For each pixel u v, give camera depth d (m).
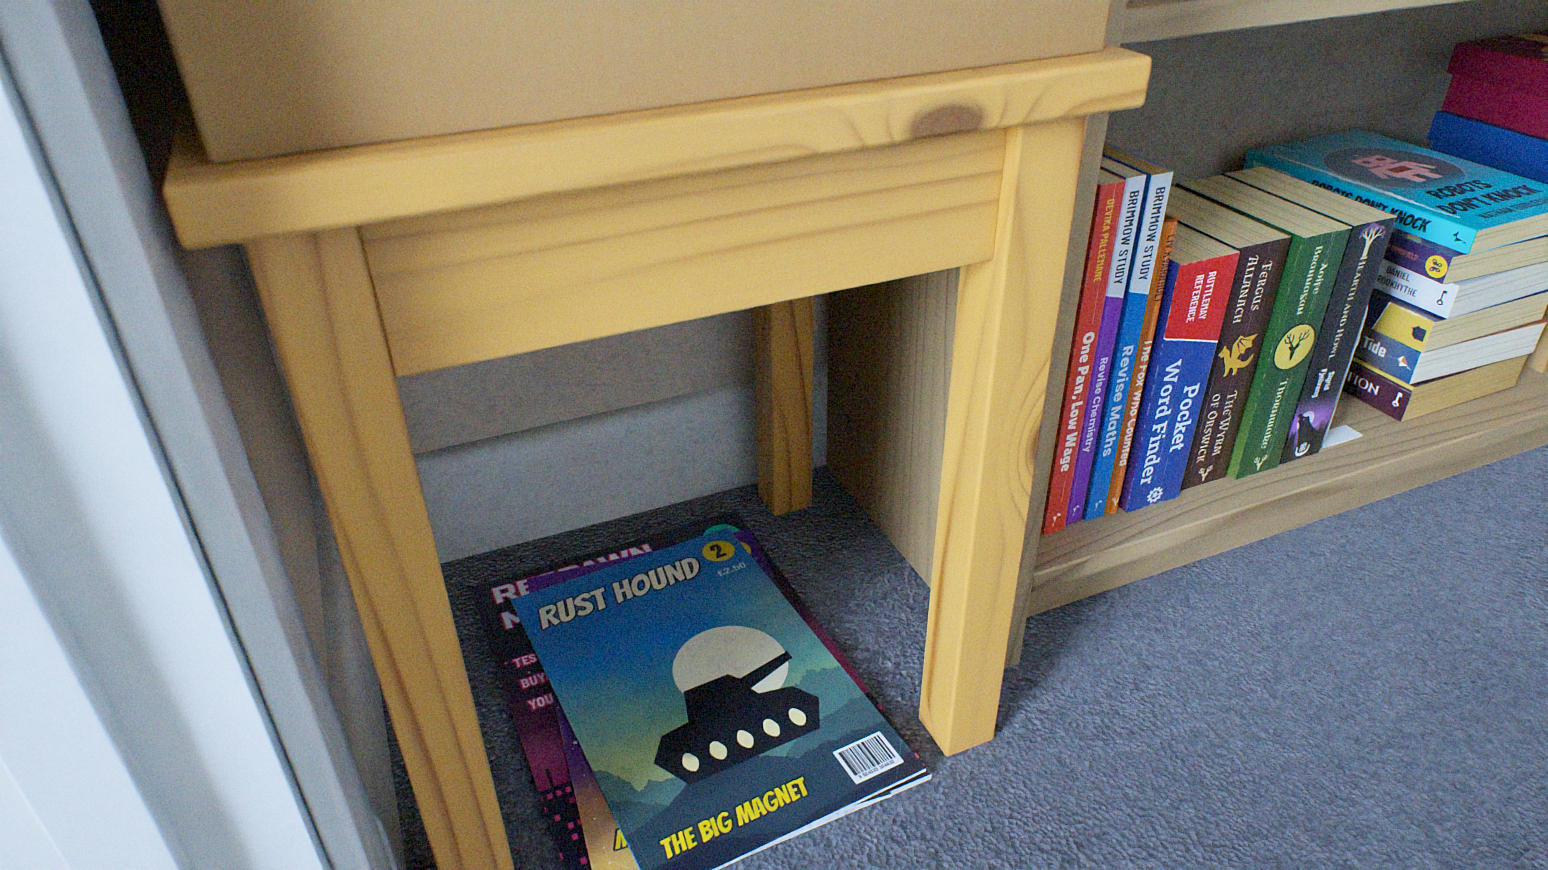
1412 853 0.556
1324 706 0.643
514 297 0.371
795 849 0.564
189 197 0.293
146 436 0.293
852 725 0.623
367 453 0.370
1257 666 0.673
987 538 0.528
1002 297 0.451
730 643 0.684
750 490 0.847
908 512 0.746
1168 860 0.555
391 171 0.311
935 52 0.378
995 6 0.378
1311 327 0.665
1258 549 0.773
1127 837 0.567
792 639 0.686
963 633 0.560
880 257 0.425
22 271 0.259
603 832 0.566
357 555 0.389
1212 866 0.551
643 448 0.795
